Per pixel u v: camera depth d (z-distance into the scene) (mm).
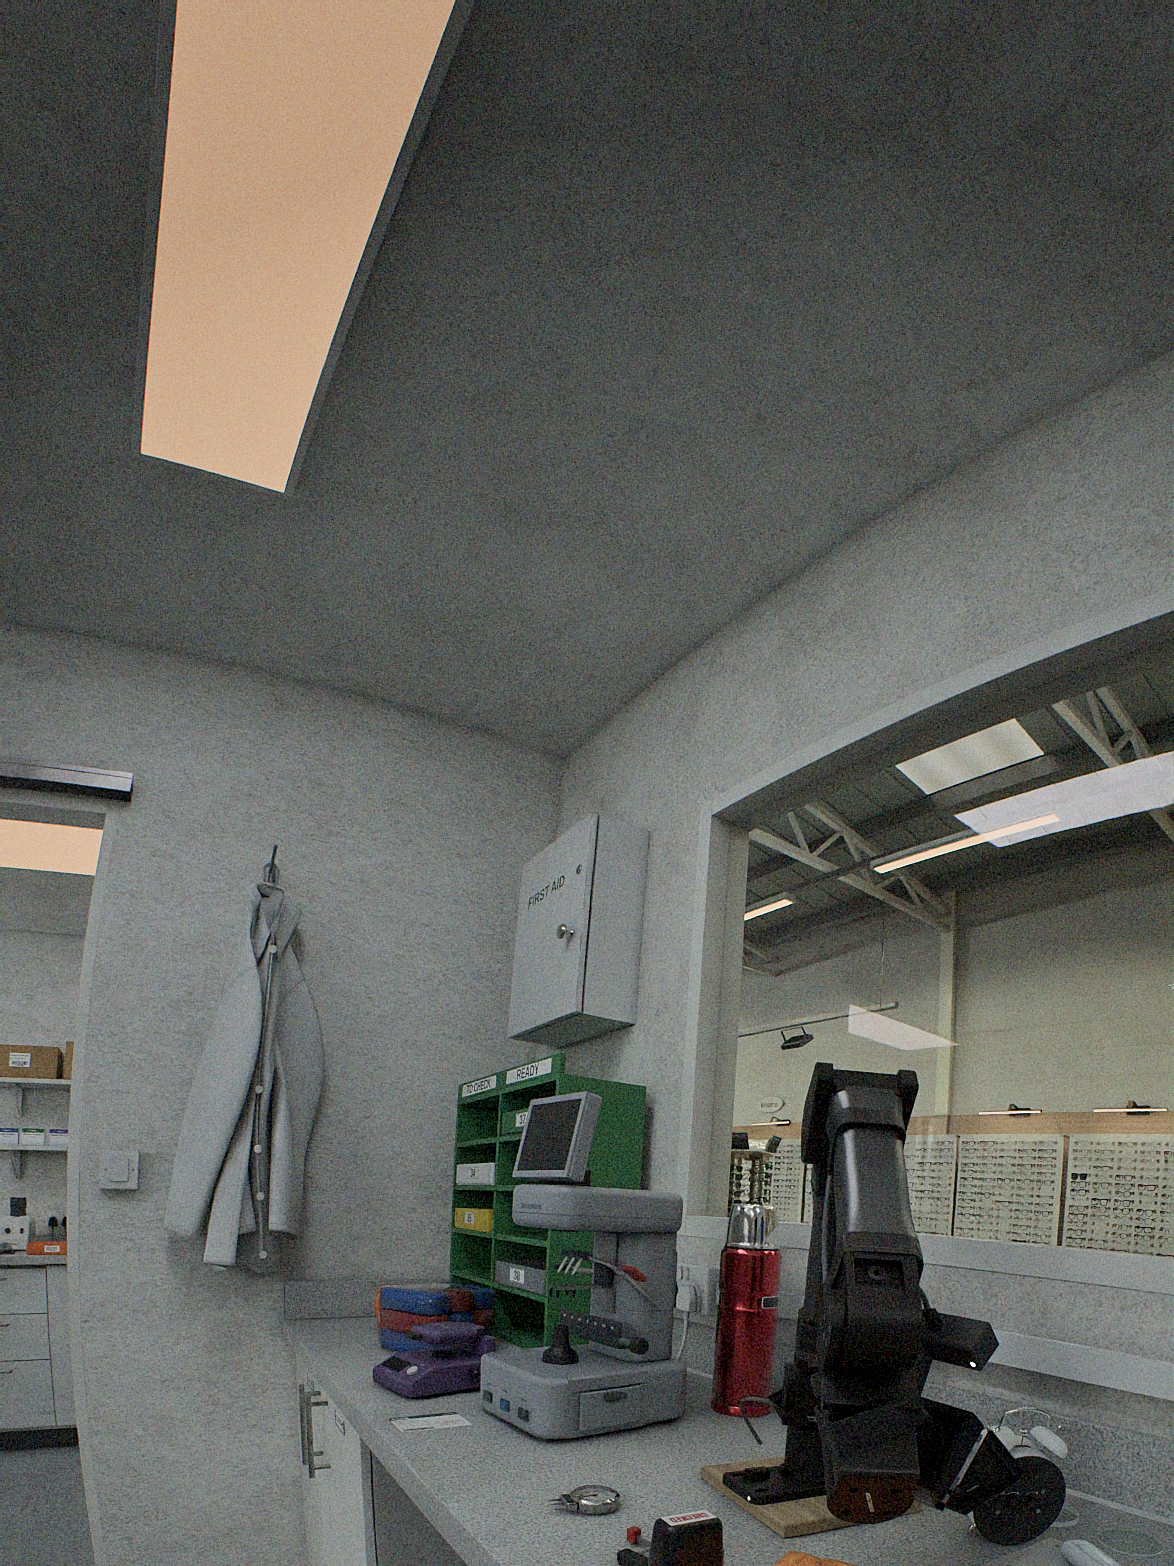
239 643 1270
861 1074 620
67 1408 2856
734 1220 1131
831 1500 508
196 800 1374
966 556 873
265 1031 1458
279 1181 1512
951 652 924
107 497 783
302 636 1287
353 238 457
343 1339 1509
